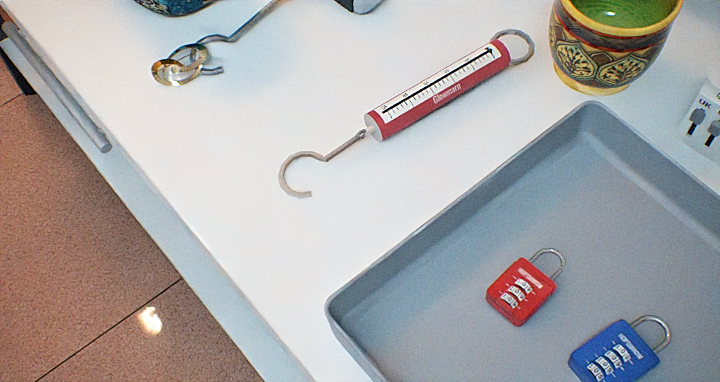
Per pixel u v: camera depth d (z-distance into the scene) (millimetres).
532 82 656
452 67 636
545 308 550
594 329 541
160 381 1415
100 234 1572
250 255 583
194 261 1333
